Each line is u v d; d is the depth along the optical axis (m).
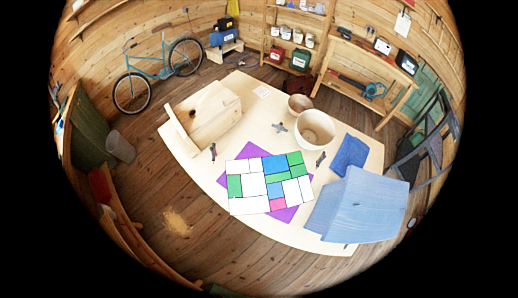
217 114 0.420
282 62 1.940
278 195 0.337
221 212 0.662
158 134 1.093
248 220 0.268
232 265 0.272
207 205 0.689
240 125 0.546
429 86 0.585
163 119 1.242
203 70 1.958
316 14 1.168
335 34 1.062
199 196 0.735
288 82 1.343
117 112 1.101
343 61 1.515
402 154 0.676
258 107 0.624
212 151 0.393
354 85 1.283
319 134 0.492
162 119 1.240
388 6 0.718
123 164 0.708
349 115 1.386
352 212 0.135
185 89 1.626
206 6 1.778
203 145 0.433
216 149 0.457
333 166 0.395
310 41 1.413
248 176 0.388
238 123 0.553
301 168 0.409
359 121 1.309
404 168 0.544
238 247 0.433
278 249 0.419
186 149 0.424
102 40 0.641
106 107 0.913
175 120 0.360
